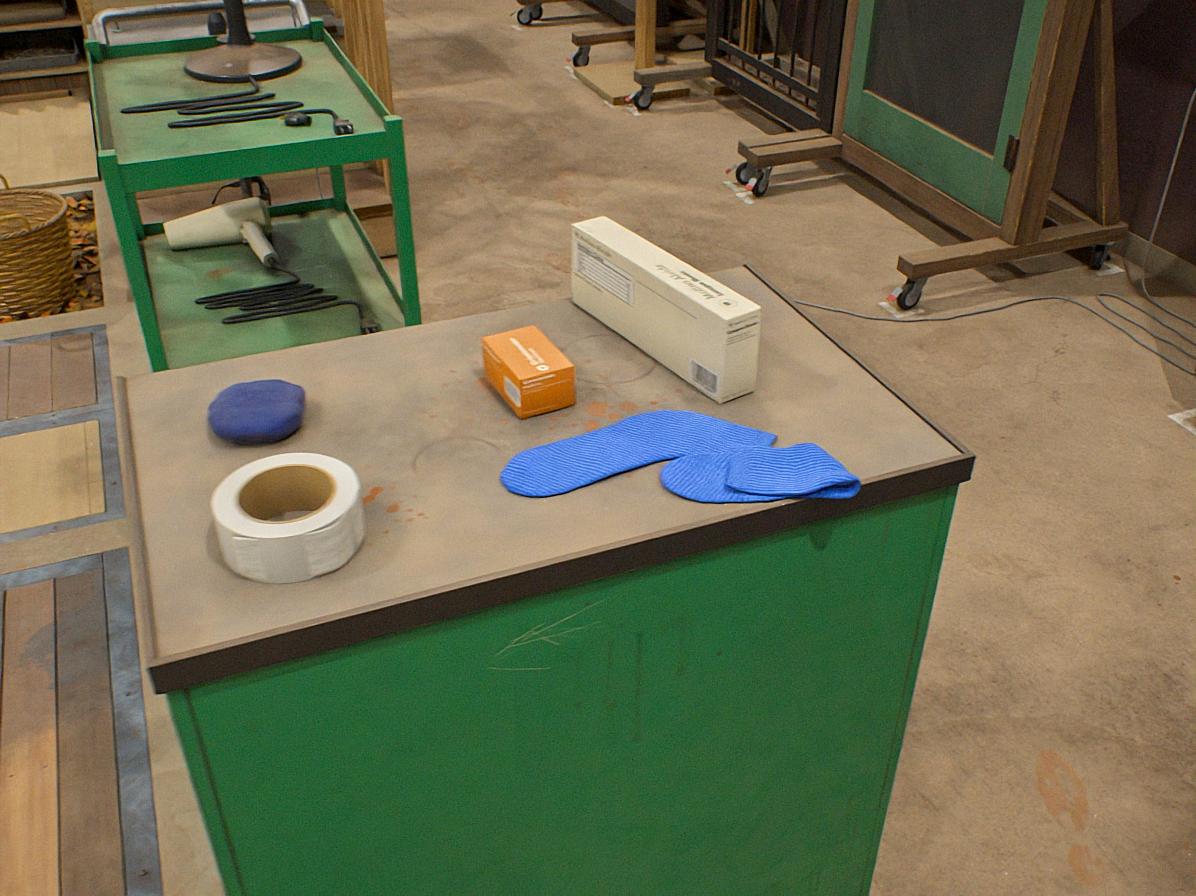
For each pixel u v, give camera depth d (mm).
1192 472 2506
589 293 1281
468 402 1143
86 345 2967
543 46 5276
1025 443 2598
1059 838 1726
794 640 1115
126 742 1878
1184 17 3043
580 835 1152
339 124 1787
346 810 1004
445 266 3356
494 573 923
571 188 3854
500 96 4668
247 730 912
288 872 1018
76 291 3318
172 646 859
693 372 1160
